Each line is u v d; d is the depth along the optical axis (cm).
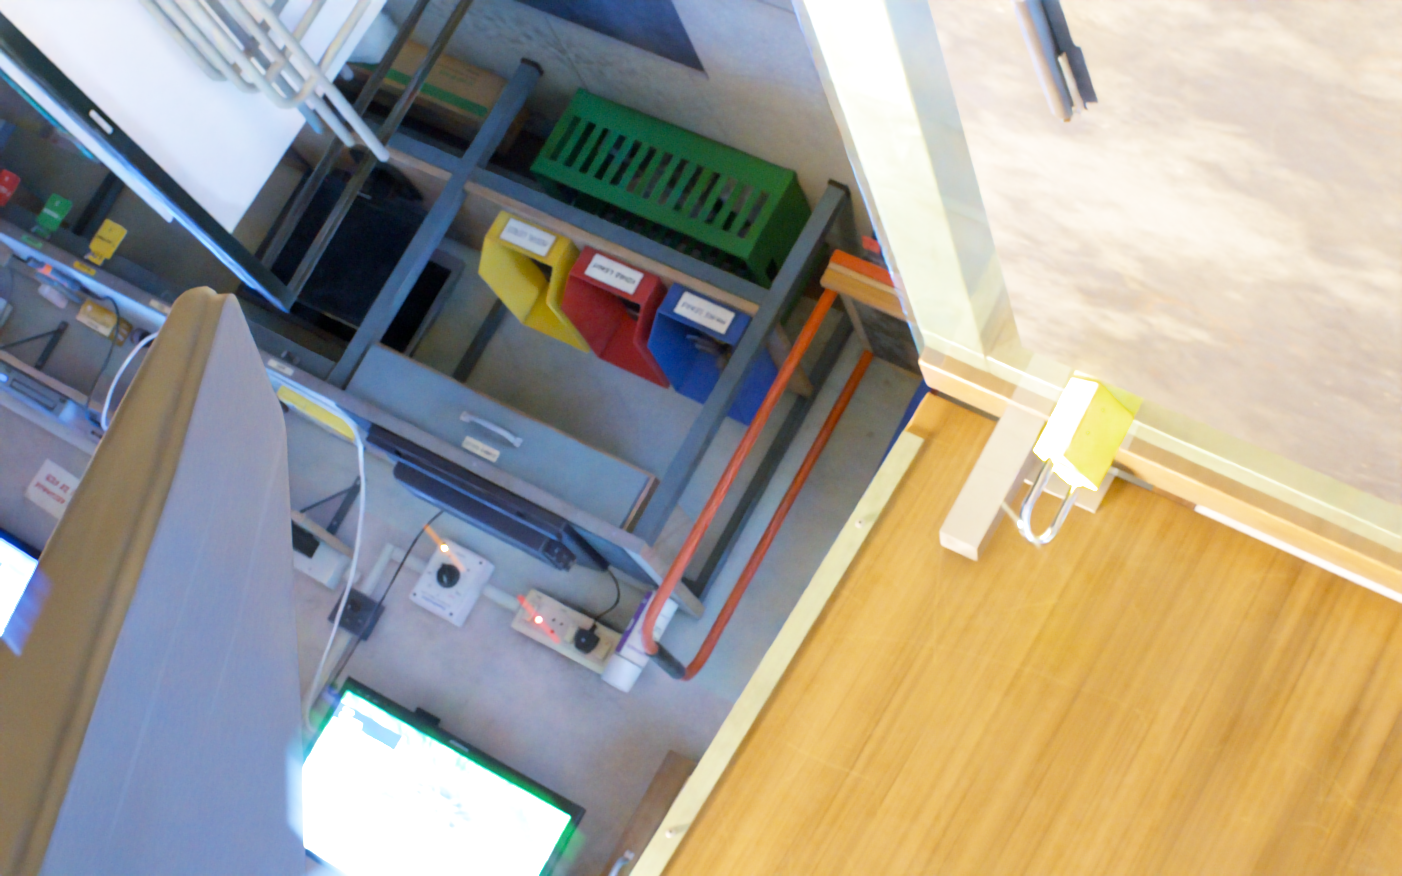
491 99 410.6
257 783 10.8
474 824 369.4
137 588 9.3
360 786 377.0
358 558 413.4
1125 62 67.5
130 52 222.1
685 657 390.3
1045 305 93.6
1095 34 66.8
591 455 359.9
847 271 352.3
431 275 417.0
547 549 358.0
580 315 389.7
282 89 243.9
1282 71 62.5
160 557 9.5
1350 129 63.6
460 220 412.6
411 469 369.5
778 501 396.6
